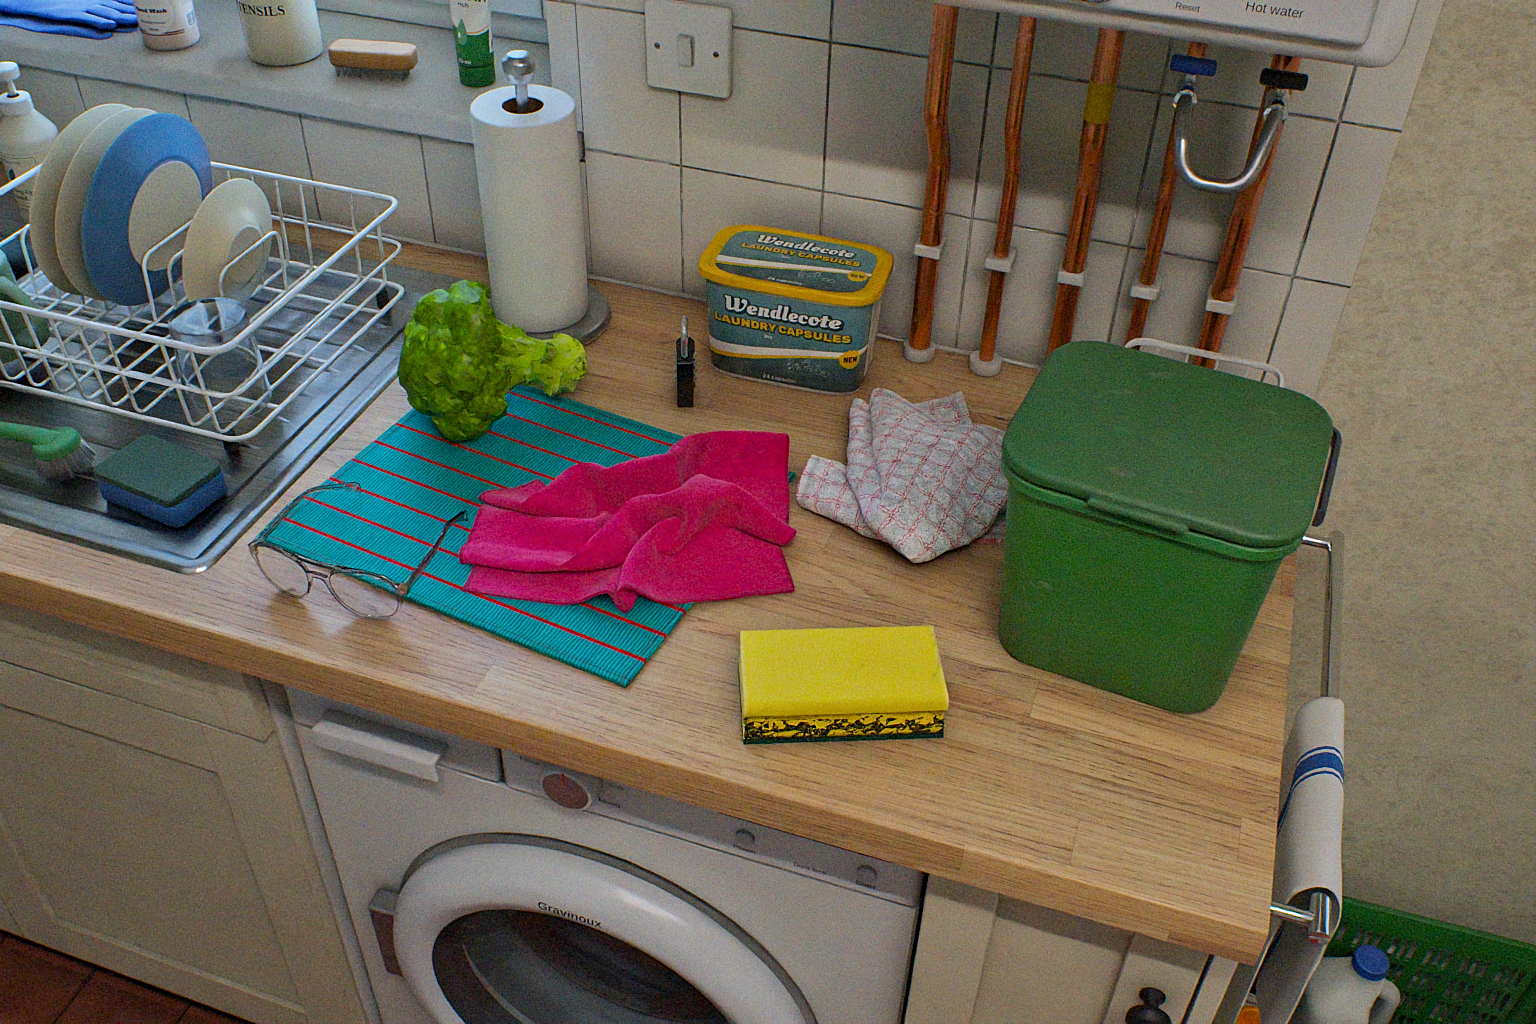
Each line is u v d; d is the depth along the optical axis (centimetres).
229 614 112.2
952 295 141.0
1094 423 101.2
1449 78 114.1
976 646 111.7
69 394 135.6
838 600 115.4
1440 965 171.4
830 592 116.2
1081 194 126.7
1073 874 95.1
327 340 143.6
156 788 139.8
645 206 146.4
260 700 123.8
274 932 151.2
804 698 101.3
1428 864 168.4
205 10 167.6
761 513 118.1
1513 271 121.9
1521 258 121.0
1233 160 123.4
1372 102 116.6
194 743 130.2
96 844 152.4
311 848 138.6
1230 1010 120.2
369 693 108.5
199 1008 183.9
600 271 153.5
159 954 165.1
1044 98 125.5
